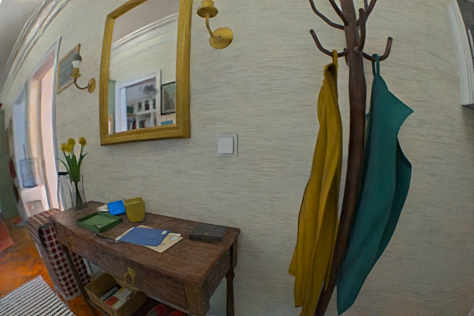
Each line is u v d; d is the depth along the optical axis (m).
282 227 0.678
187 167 0.750
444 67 0.304
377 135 0.304
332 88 0.303
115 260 0.579
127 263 0.551
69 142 0.755
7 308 0.744
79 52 0.825
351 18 0.258
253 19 0.501
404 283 0.545
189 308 0.495
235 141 0.646
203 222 0.794
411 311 0.549
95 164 0.977
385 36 0.366
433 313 0.501
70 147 0.709
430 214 0.458
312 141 0.565
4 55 1.125
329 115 0.337
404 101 0.413
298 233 0.467
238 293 0.839
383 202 0.302
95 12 0.705
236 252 0.733
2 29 0.688
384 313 0.604
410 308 0.549
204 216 0.784
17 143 1.847
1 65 1.278
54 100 1.024
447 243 0.441
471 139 0.324
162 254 0.537
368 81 0.443
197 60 0.613
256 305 0.824
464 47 0.206
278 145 0.607
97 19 0.713
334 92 0.309
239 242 0.758
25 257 1.447
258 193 0.676
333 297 0.675
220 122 0.654
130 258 0.513
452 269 0.441
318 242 0.393
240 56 0.560
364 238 0.335
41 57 1.015
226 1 0.503
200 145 0.705
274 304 0.787
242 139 0.644
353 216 0.386
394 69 0.394
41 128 1.485
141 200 0.795
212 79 0.618
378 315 0.616
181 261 0.508
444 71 0.309
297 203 0.636
